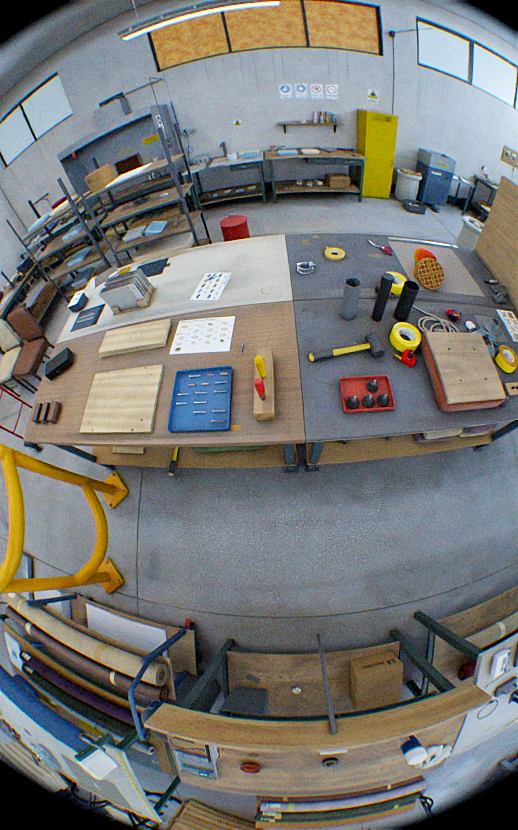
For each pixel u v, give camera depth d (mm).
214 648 1181
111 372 1129
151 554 1513
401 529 1418
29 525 1635
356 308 1064
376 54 1062
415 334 987
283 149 2949
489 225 1066
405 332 1034
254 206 3528
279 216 3247
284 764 260
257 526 1552
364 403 916
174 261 1519
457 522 1357
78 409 1084
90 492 1359
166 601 1353
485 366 845
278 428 931
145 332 1188
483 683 318
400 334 1054
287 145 2979
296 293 1225
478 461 1508
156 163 1795
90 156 2397
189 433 962
